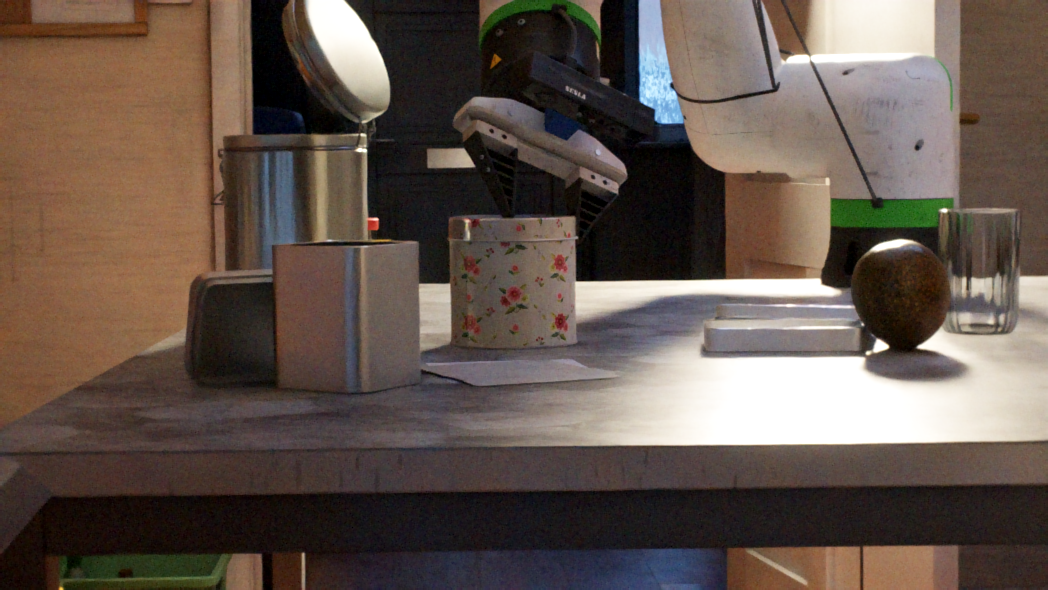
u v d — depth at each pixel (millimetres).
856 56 2269
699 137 2329
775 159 2298
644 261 7990
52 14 3768
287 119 5229
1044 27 3876
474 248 1597
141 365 1502
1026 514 1087
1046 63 3881
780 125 2264
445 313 1944
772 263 3652
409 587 4637
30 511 917
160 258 3818
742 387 1324
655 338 1667
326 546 1087
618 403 1248
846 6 3284
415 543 1087
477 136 1637
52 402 1286
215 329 1379
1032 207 3898
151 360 1537
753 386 1328
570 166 1694
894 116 2203
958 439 1081
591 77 1704
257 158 1510
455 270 1617
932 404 1227
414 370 1359
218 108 3791
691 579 4688
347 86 1499
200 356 1381
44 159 3794
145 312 3823
